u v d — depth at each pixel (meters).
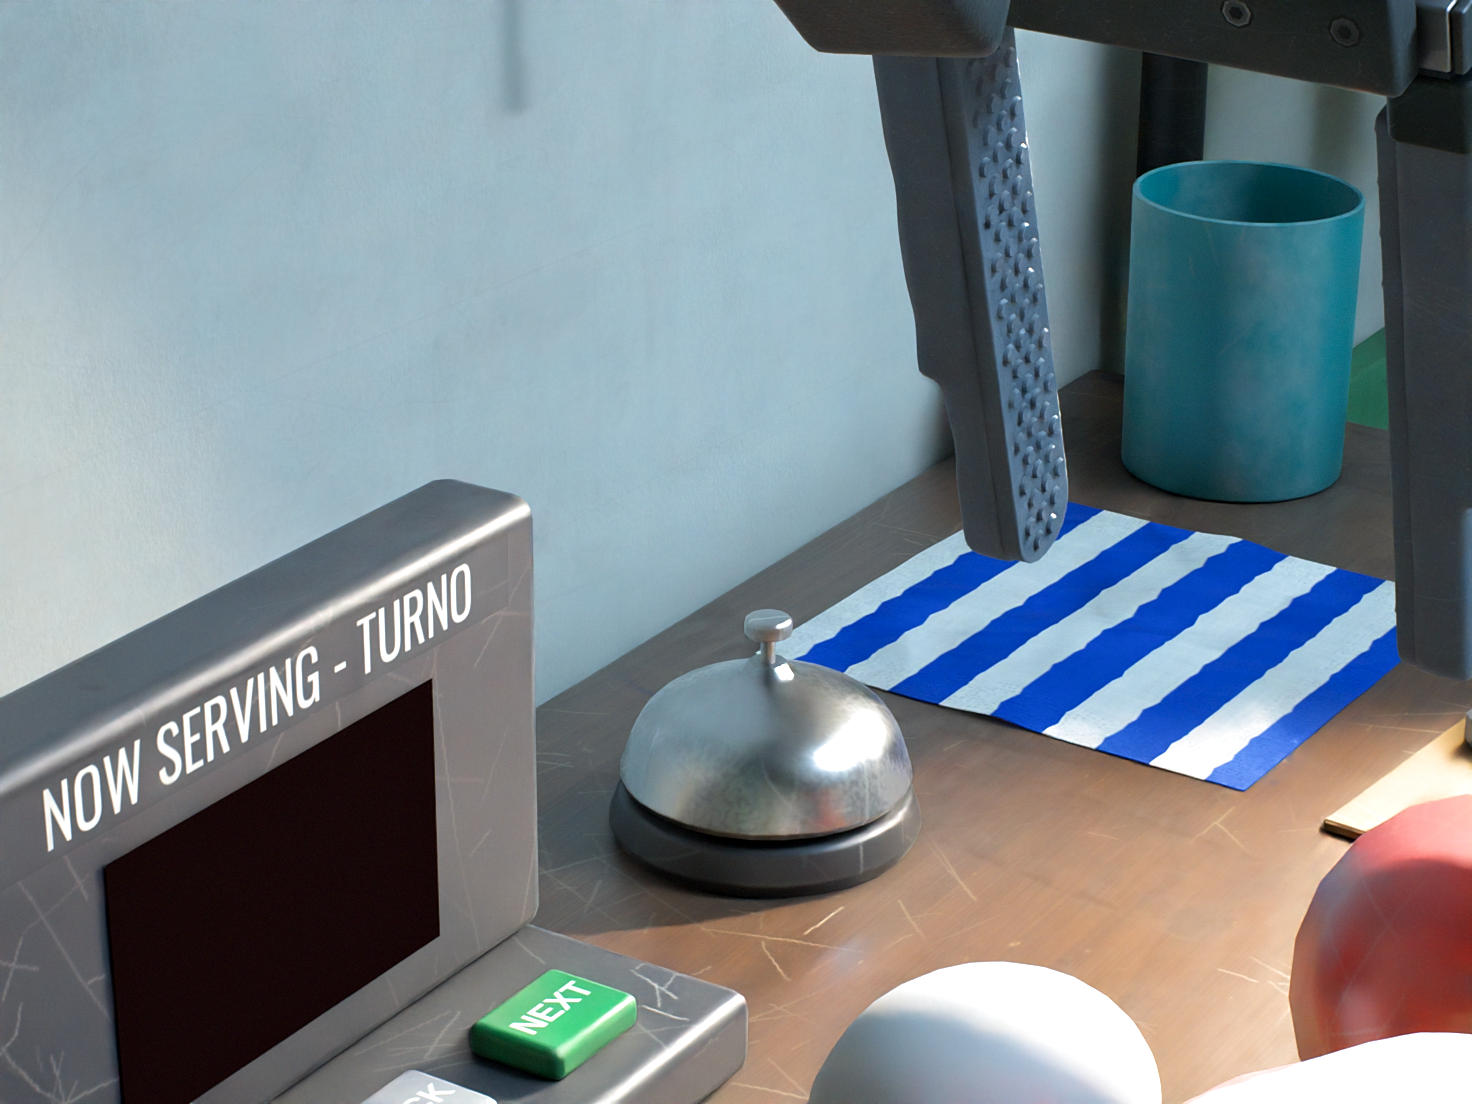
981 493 0.525
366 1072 0.758
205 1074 0.714
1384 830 0.764
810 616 1.057
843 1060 0.714
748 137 1.034
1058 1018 0.710
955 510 1.142
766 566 1.103
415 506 0.772
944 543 1.112
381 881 0.757
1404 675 1.020
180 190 0.811
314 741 0.725
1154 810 0.934
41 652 0.803
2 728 0.659
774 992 0.838
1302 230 1.113
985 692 1.000
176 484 0.834
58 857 0.658
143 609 0.833
